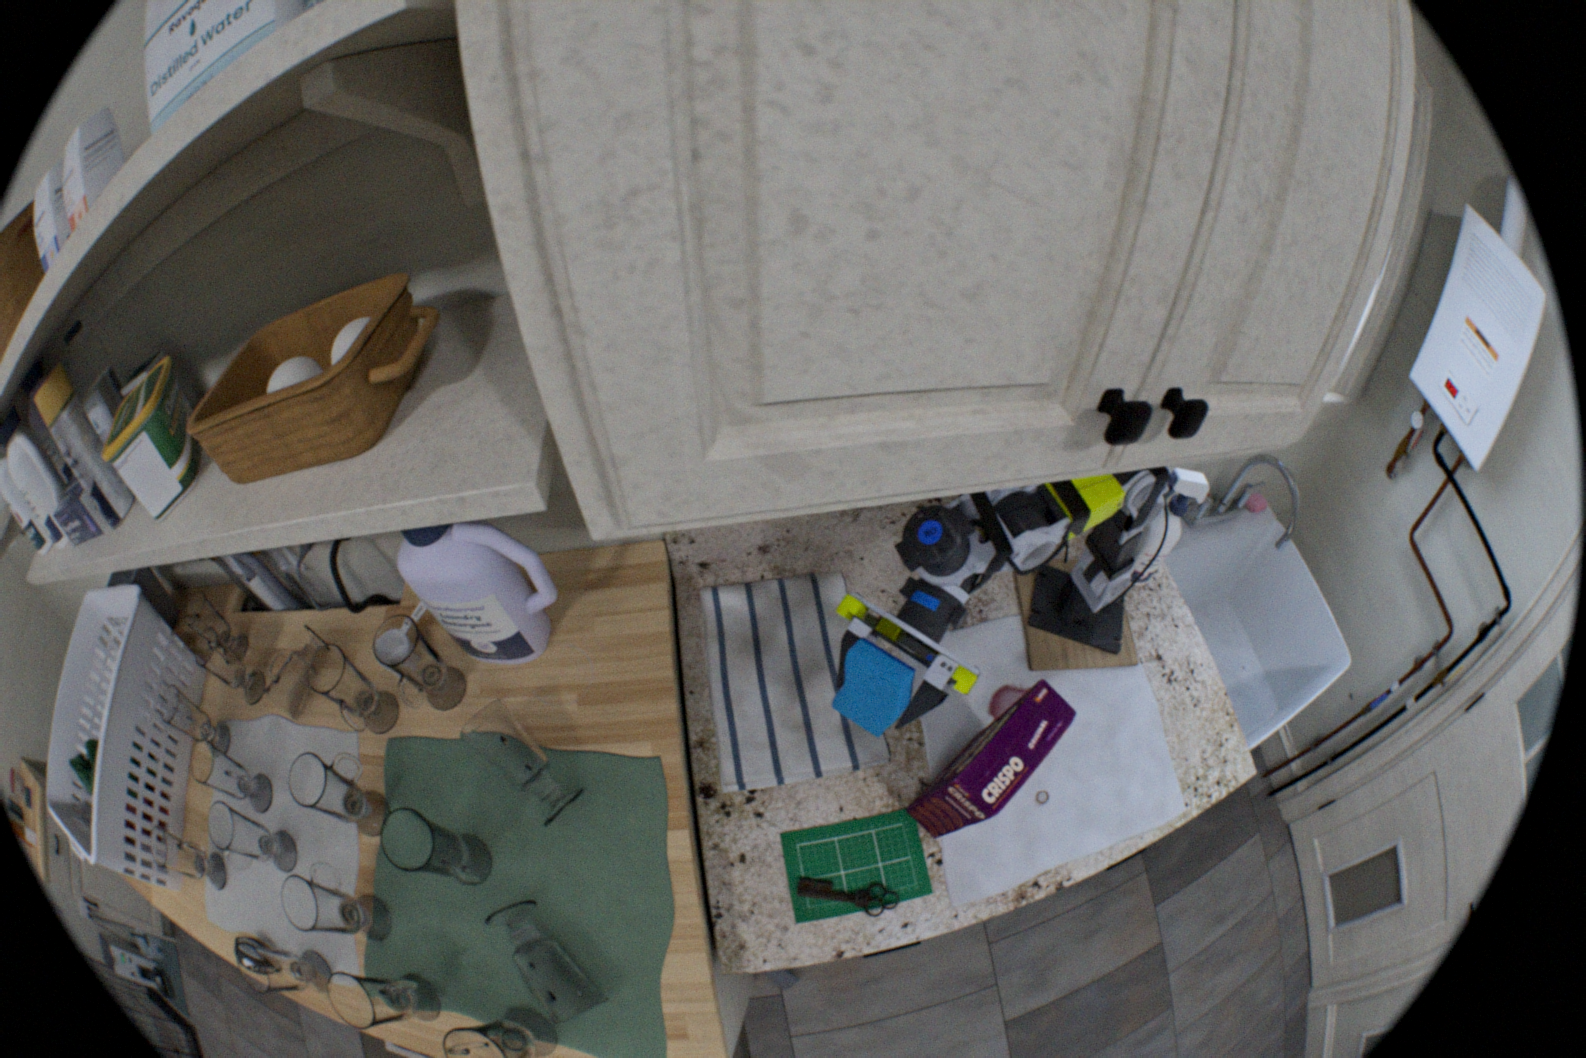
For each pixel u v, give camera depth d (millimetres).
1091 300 254
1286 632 971
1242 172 174
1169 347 272
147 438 273
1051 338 259
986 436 306
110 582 531
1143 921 1040
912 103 166
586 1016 397
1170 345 270
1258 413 329
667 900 511
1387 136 110
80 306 235
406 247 455
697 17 139
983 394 295
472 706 669
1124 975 923
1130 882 1150
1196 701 697
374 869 482
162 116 102
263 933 340
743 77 158
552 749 636
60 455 291
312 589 836
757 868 604
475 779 597
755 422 290
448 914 463
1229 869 1061
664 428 269
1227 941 863
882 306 236
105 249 140
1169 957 913
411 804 559
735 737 723
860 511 868
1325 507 1116
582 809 585
